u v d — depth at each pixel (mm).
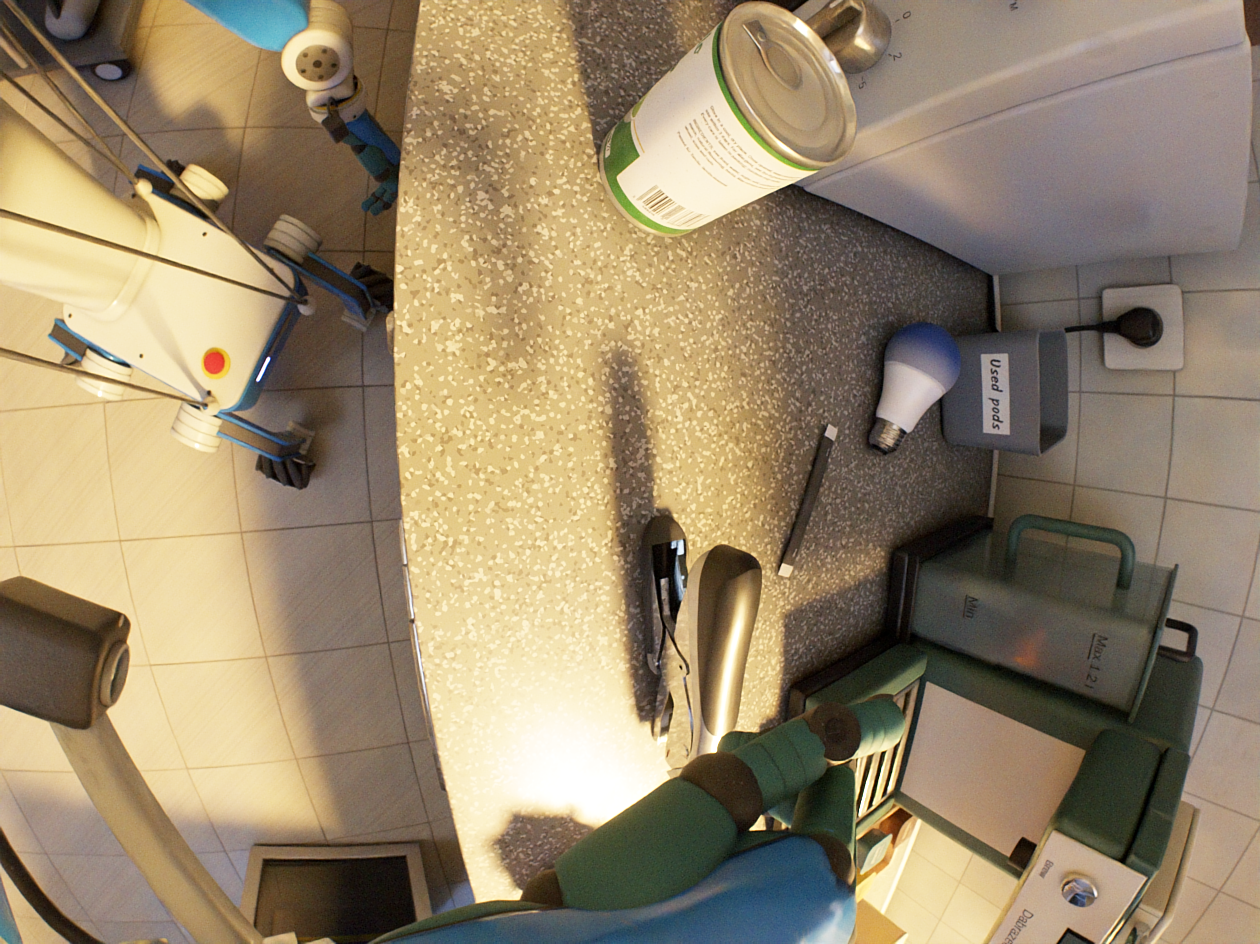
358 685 1016
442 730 226
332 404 950
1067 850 151
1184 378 288
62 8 364
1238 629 234
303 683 953
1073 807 164
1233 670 232
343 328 944
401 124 936
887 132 201
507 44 205
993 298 449
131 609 755
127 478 745
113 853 680
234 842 856
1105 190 200
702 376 278
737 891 72
